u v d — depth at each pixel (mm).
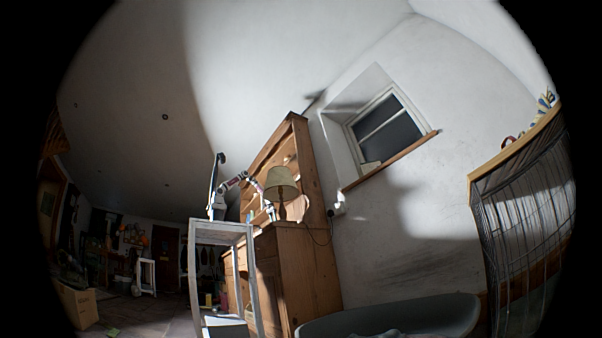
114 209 2991
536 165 226
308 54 1266
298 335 599
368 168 1162
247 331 753
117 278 1389
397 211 918
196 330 553
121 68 635
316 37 1105
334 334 761
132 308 962
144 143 1664
